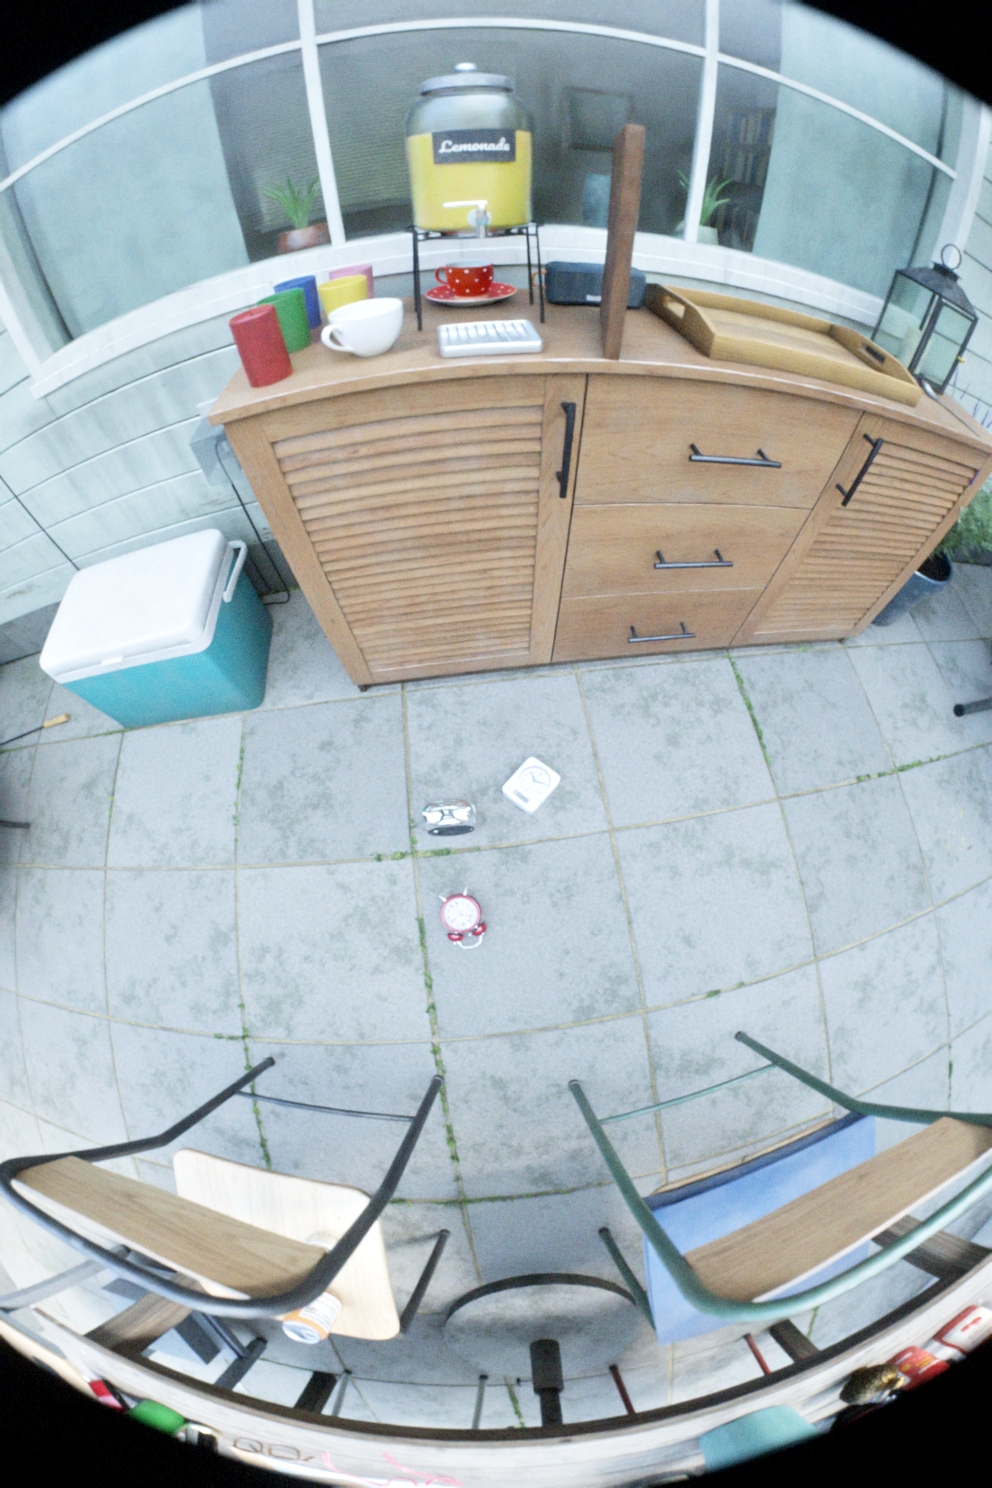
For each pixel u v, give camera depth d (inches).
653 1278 12.33
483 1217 27.45
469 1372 15.24
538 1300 20.39
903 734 46.67
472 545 32.63
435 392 21.29
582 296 23.57
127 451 33.52
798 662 51.08
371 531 29.95
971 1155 6.43
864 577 38.71
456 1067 34.57
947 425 20.89
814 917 38.71
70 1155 10.03
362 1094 33.26
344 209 63.85
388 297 27.17
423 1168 30.00
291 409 20.60
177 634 35.81
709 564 33.93
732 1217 13.92
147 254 19.92
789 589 40.22
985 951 34.00
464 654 45.47
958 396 31.16
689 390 21.80
